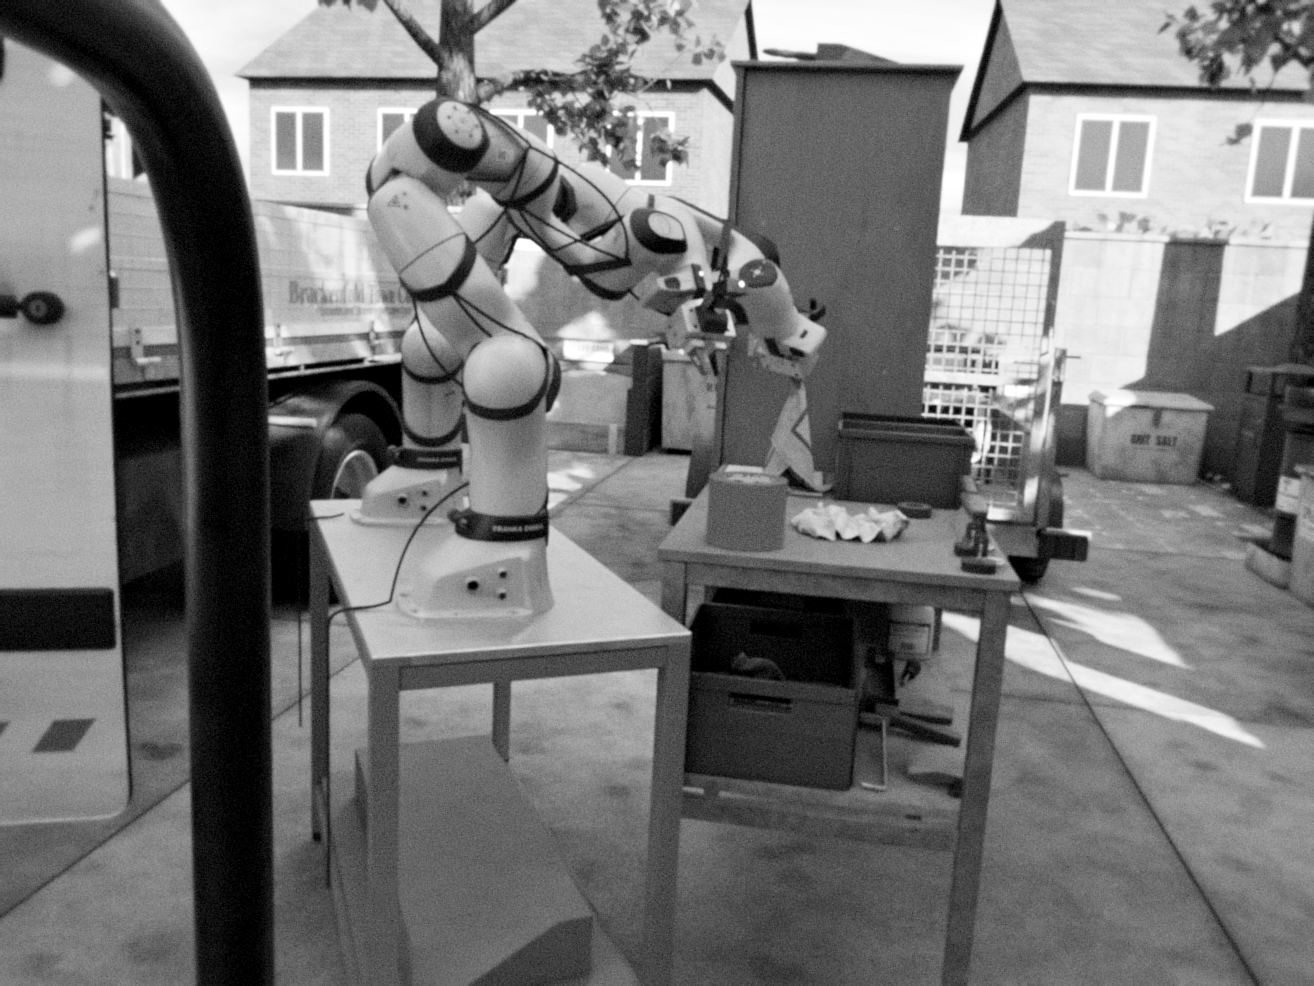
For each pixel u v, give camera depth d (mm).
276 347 3300
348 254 3742
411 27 9539
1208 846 2499
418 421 2029
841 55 2331
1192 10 9212
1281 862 2442
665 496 6494
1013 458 4686
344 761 2705
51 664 1521
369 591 1590
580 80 11517
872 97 2285
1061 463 8761
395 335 4182
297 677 3254
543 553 1539
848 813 1662
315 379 3932
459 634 1416
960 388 5191
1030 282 8573
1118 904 2231
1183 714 3336
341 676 3281
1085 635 4105
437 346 1936
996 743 3032
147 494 3028
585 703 3168
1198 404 7879
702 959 1973
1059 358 3947
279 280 3301
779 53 2452
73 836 2283
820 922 2110
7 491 1462
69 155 1407
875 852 2392
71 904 2040
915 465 2047
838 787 1692
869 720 1925
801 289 2375
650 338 8770
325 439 3795
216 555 379
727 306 1968
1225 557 5610
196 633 385
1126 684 3578
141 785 2524
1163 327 8462
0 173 1393
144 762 2642
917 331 2348
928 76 2260
